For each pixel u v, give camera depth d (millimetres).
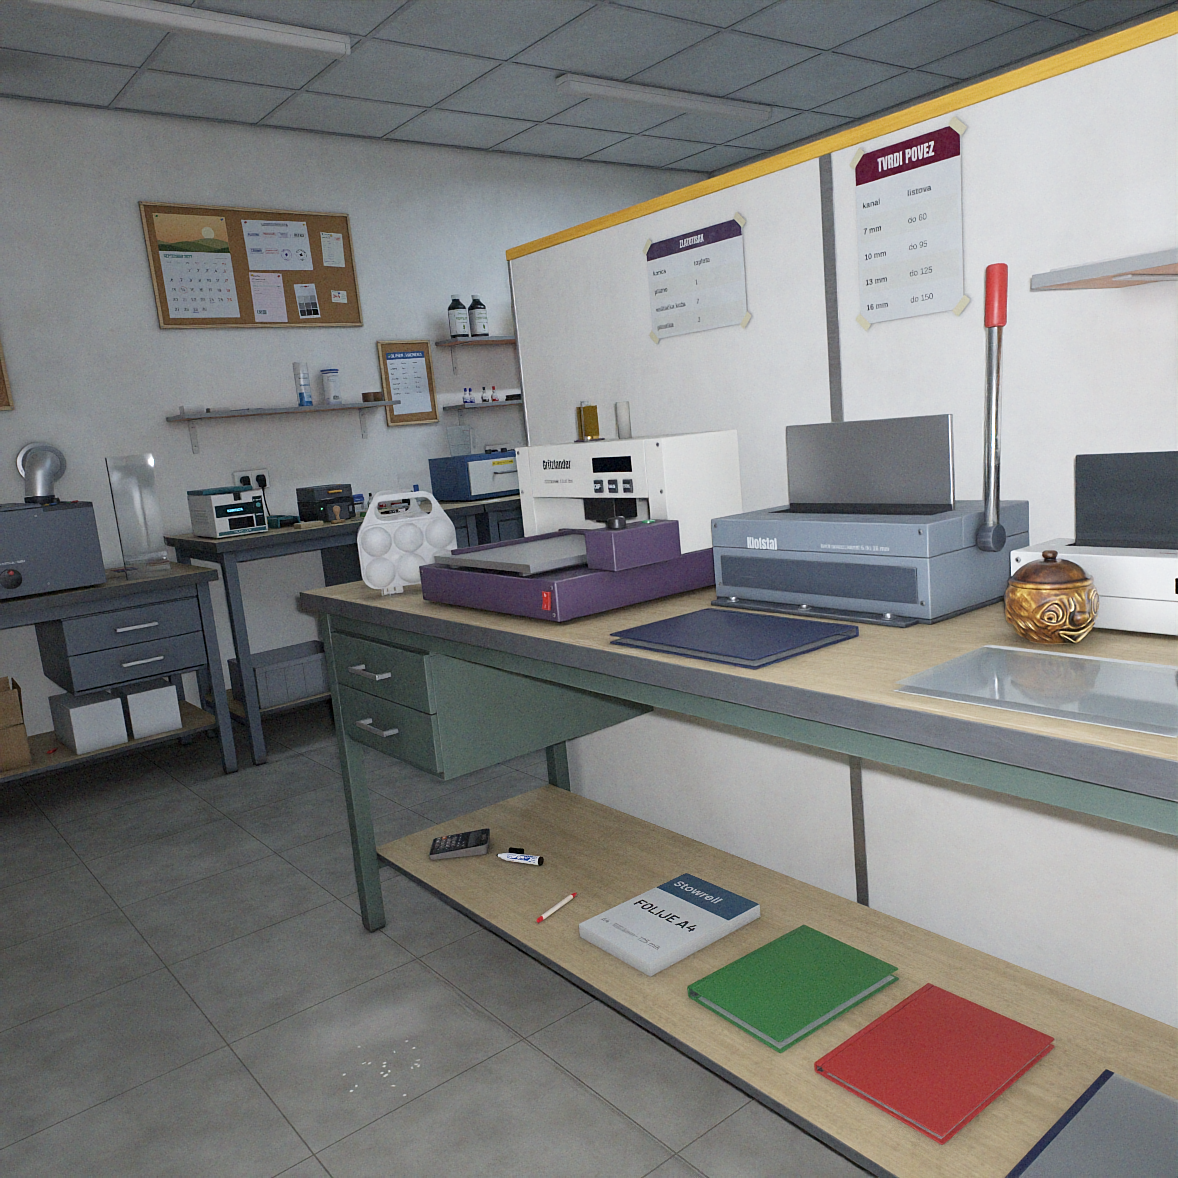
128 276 4184
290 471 4662
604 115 4779
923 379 1826
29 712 4081
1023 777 1053
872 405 1920
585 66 4102
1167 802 943
